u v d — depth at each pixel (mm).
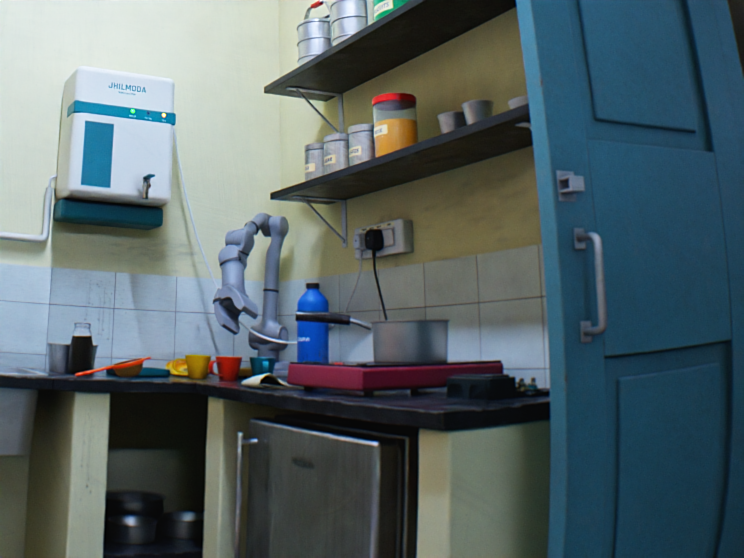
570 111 1231
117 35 2792
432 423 1142
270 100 2900
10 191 2482
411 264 2042
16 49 2653
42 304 2383
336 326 2289
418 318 1954
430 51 2135
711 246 1239
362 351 2144
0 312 2334
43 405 2146
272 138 2849
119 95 2511
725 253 1246
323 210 2501
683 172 1273
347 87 2458
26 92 2613
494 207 1797
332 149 2239
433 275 1936
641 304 1147
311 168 2335
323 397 1475
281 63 2950
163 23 2867
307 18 2570
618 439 1058
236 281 2265
